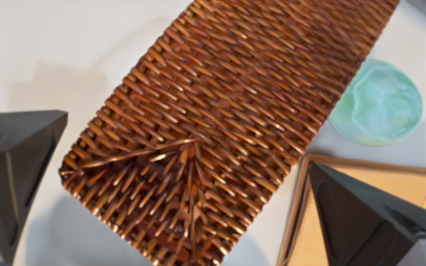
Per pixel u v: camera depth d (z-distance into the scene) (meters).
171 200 0.102
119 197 0.102
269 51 0.116
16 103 0.213
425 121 0.253
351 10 0.122
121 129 0.106
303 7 0.121
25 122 0.089
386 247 0.078
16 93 0.212
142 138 0.106
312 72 0.115
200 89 0.110
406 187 0.233
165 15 0.216
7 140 0.072
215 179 0.105
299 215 0.242
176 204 0.102
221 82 0.111
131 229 0.100
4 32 0.204
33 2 0.203
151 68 0.111
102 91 0.220
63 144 0.222
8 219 0.072
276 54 0.116
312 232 0.228
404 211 0.090
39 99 0.215
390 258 0.074
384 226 0.081
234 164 0.106
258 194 0.104
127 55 0.218
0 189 0.066
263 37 0.117
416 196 0.236
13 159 0.070
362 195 0.099
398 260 0.071
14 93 0.212
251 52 0.115
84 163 0.102
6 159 0.068
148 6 0.214
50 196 0.227
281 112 0.111
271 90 0.112
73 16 0.209
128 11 0.213
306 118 0.112
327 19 0.121
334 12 0.121
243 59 0.114
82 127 0.222
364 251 0.087
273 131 0.109
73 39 0.212
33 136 0.082
